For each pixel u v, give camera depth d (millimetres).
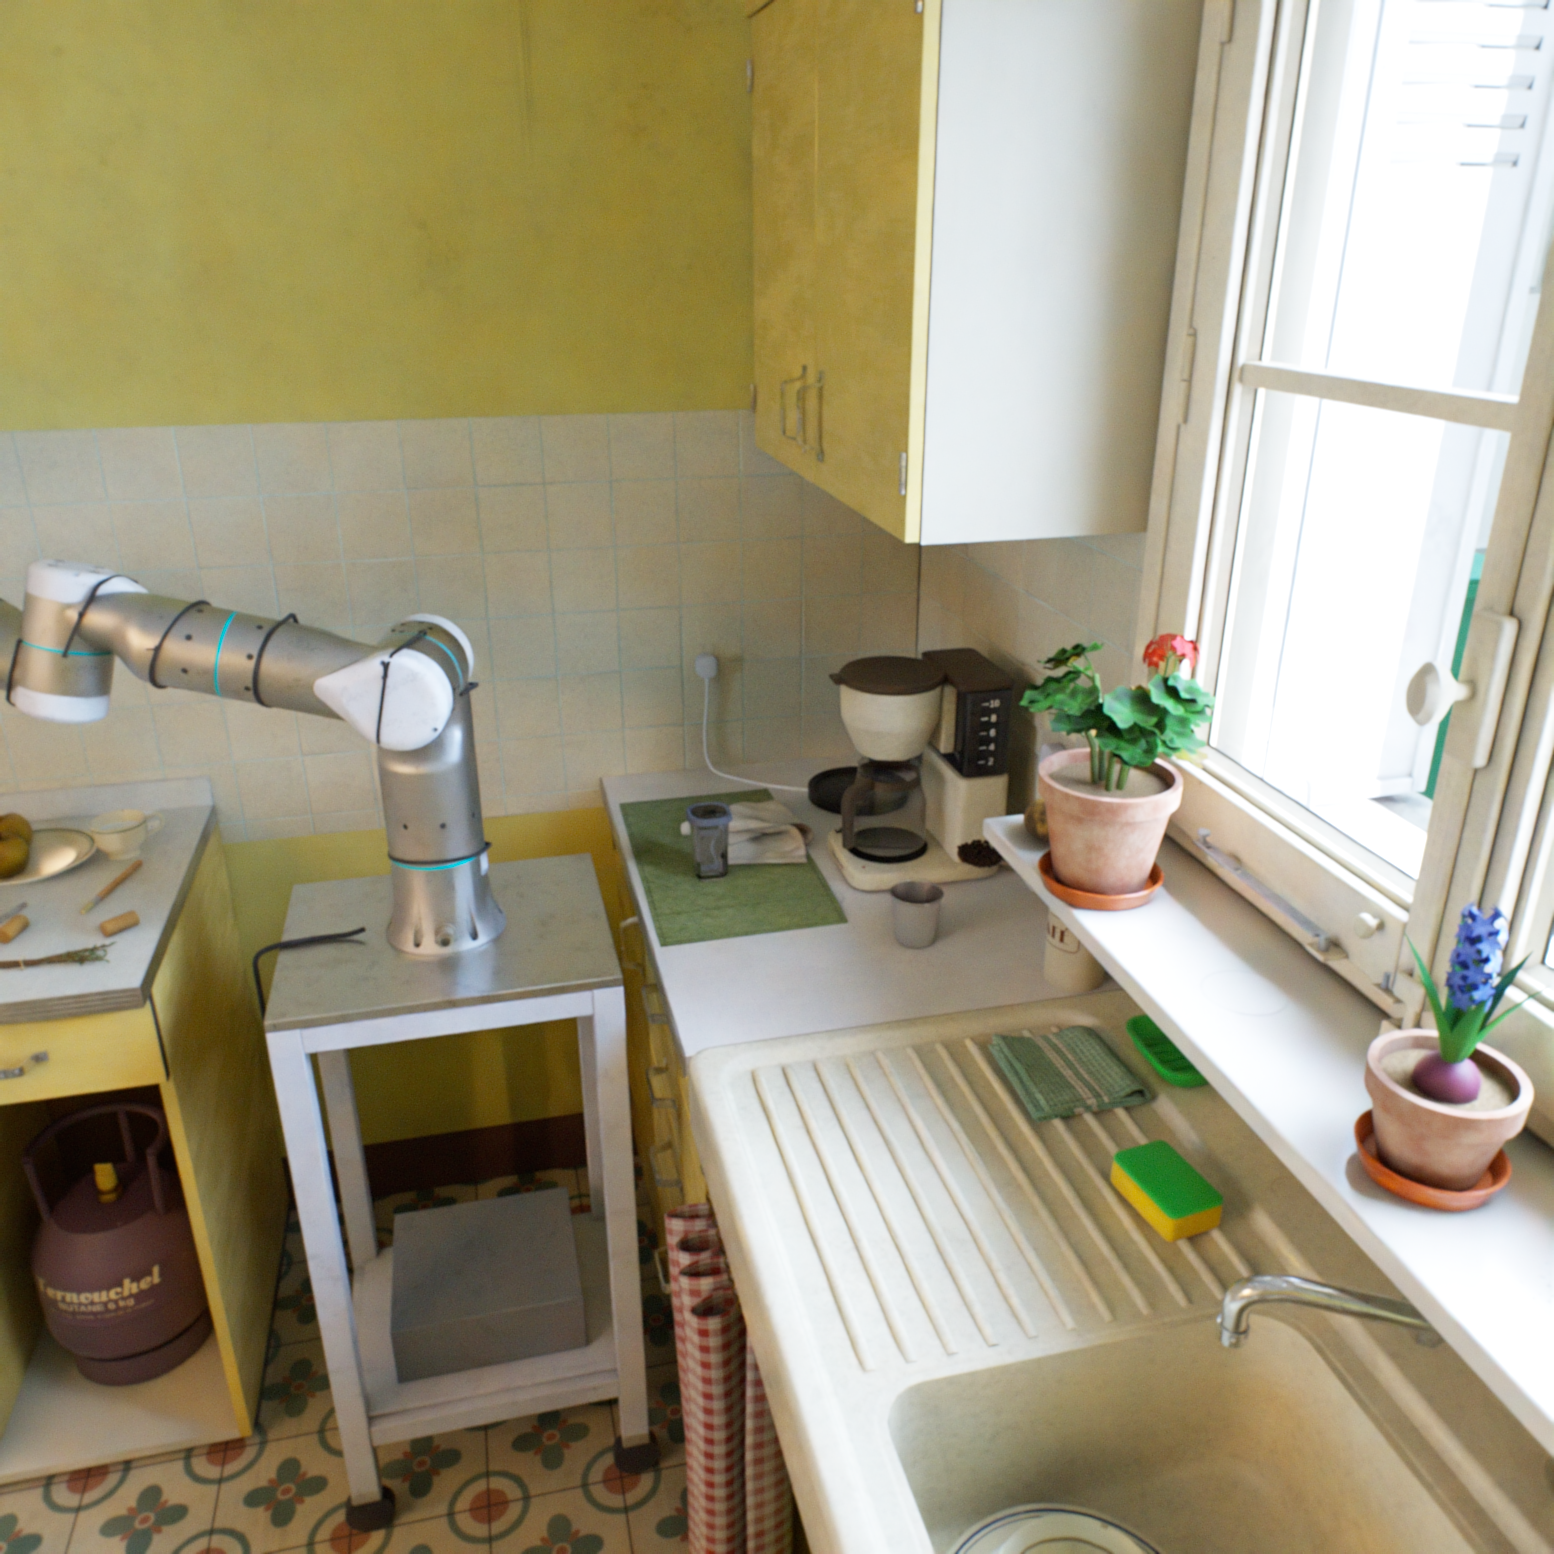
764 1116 1435
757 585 2283
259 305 1929
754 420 2172
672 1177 1977
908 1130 1412
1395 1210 958
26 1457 1965
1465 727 996
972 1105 1450
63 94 1775
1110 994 1641
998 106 1312
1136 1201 1284
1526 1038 1005
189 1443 1999
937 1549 1144
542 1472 1996
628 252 2025
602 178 1977
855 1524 963
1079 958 1651
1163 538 1487
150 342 1913
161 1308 2044
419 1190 2589
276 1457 2020
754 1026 1600
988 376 1415
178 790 2156
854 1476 1010
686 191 2012
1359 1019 1194
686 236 2037
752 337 2120
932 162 1319
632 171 1983
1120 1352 1149
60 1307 1999
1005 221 1357
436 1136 2551
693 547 2229
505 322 2020
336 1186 2539
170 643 1473
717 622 2291
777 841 2080
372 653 1515
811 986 1685
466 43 1867
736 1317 1425
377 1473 1866
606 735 2320
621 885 2352
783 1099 1464
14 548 1973
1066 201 1364
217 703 2134
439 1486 1973
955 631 2201
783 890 1931
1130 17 1310
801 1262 1230
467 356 2026
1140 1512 1179
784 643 2337
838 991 1674
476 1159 2594
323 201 1898
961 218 1345
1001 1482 1164
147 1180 2104
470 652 1670
